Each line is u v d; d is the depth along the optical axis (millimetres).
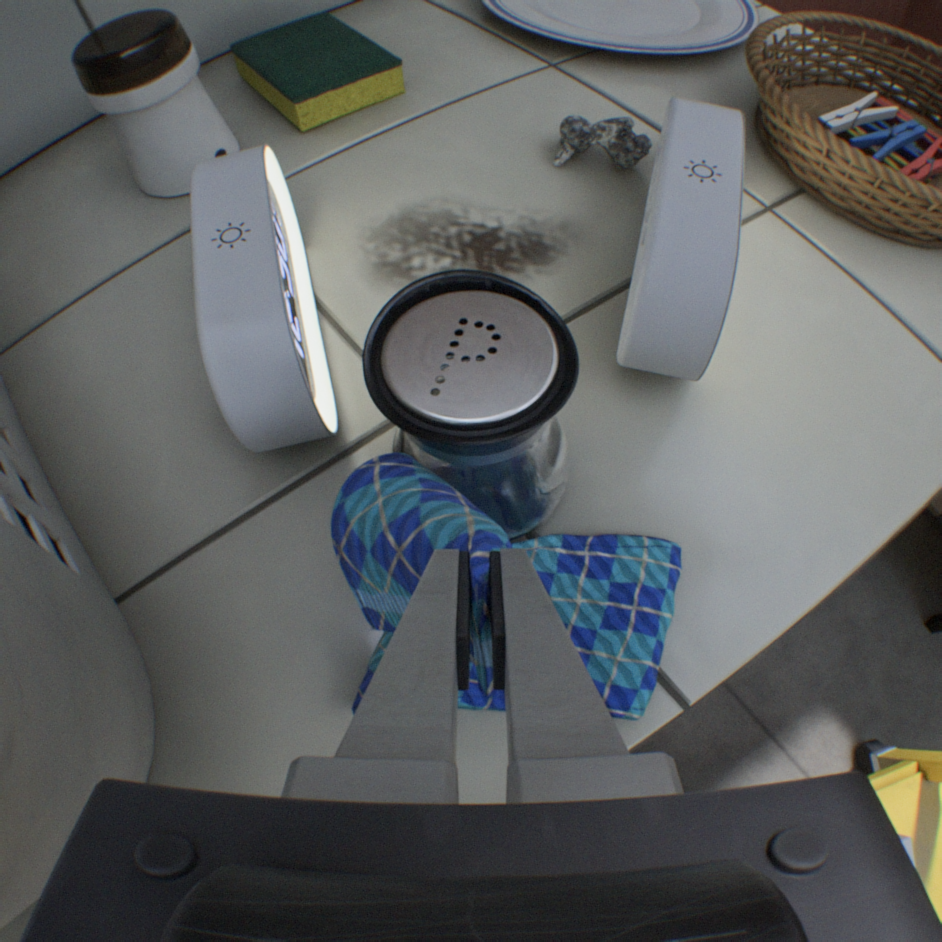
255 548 292
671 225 244
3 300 349
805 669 1010
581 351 317
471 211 349
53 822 141
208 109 330
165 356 327
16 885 118
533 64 396
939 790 741
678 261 241
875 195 309
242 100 397
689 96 382
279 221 317
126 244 356
